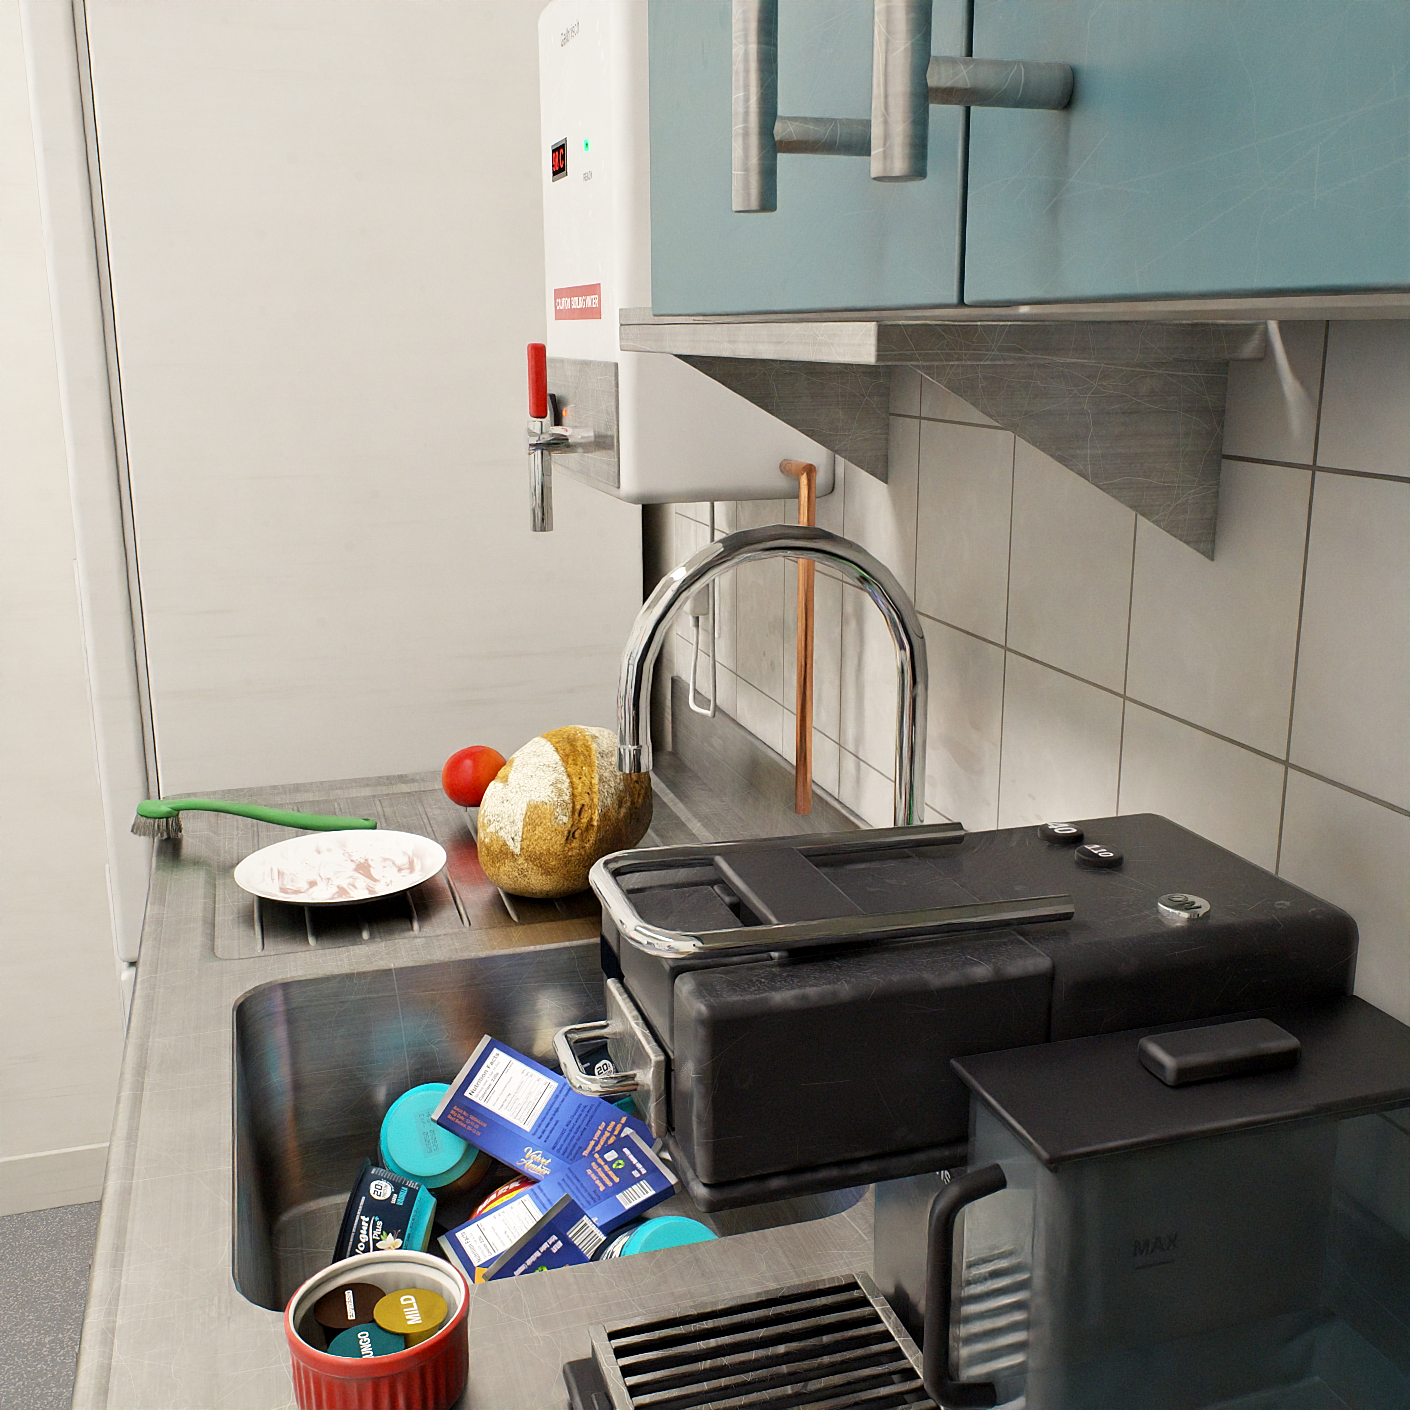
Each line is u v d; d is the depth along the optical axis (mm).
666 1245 984
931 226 387
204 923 1344
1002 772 1060
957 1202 549
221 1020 1154
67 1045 2444
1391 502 681
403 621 1782
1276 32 257
